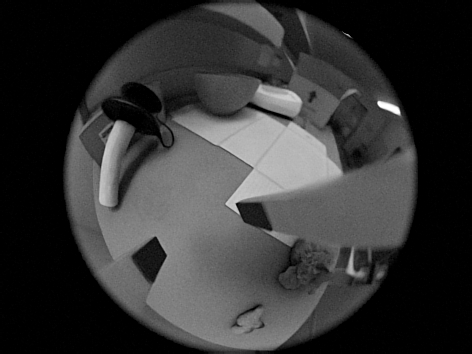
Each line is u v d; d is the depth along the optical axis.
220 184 0.168
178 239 0.111
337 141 3.389
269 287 0.094
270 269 0.111
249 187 0.173
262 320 0.055
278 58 0.626
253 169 0.195
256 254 0.121
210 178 0.170
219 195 0.158
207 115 0.272
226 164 0.192
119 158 0.092
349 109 3.754
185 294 0.069
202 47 0.225
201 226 0.128
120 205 0.101
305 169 0.231
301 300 0.076
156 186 0.140
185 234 0.117
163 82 0.240
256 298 0.082
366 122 1.700
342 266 0.261
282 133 0.298
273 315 0.061
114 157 0.081
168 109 0.274
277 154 0.234
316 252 0.090
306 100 0.409
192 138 0.212
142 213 0.111
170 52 0.156
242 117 0.299
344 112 4.163
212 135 0.224
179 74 0.265
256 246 0.128
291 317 0.054
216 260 0.108
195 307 0.059
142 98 0.088
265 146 0.240
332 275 0.056
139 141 0.178
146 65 0.132
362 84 0.855
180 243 0.109
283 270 0.111
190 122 0.240
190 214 0.133
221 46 0.273
